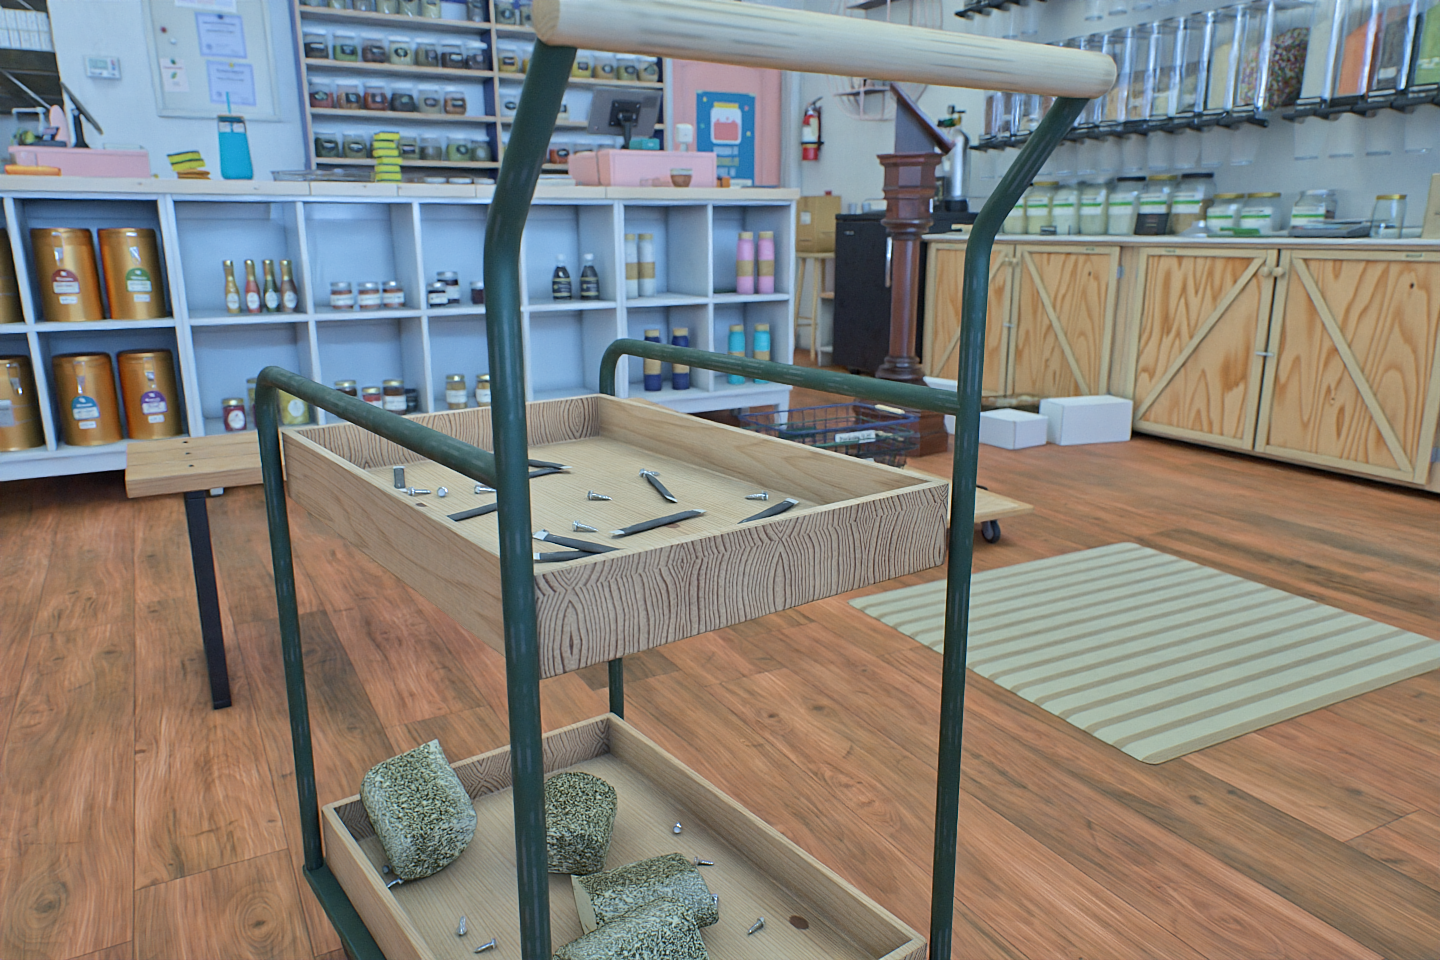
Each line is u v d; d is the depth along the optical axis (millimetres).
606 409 1323
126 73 5096
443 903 1142
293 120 5474
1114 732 1801
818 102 6725
